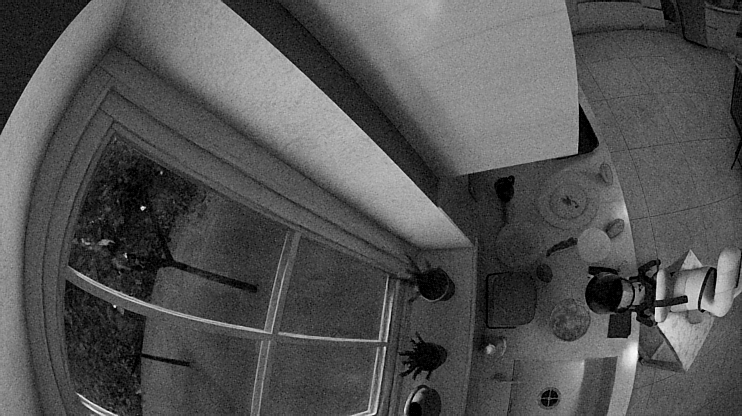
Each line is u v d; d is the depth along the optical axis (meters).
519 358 0.770
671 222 1.065
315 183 0.597
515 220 1.007
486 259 0.992
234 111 0.388
